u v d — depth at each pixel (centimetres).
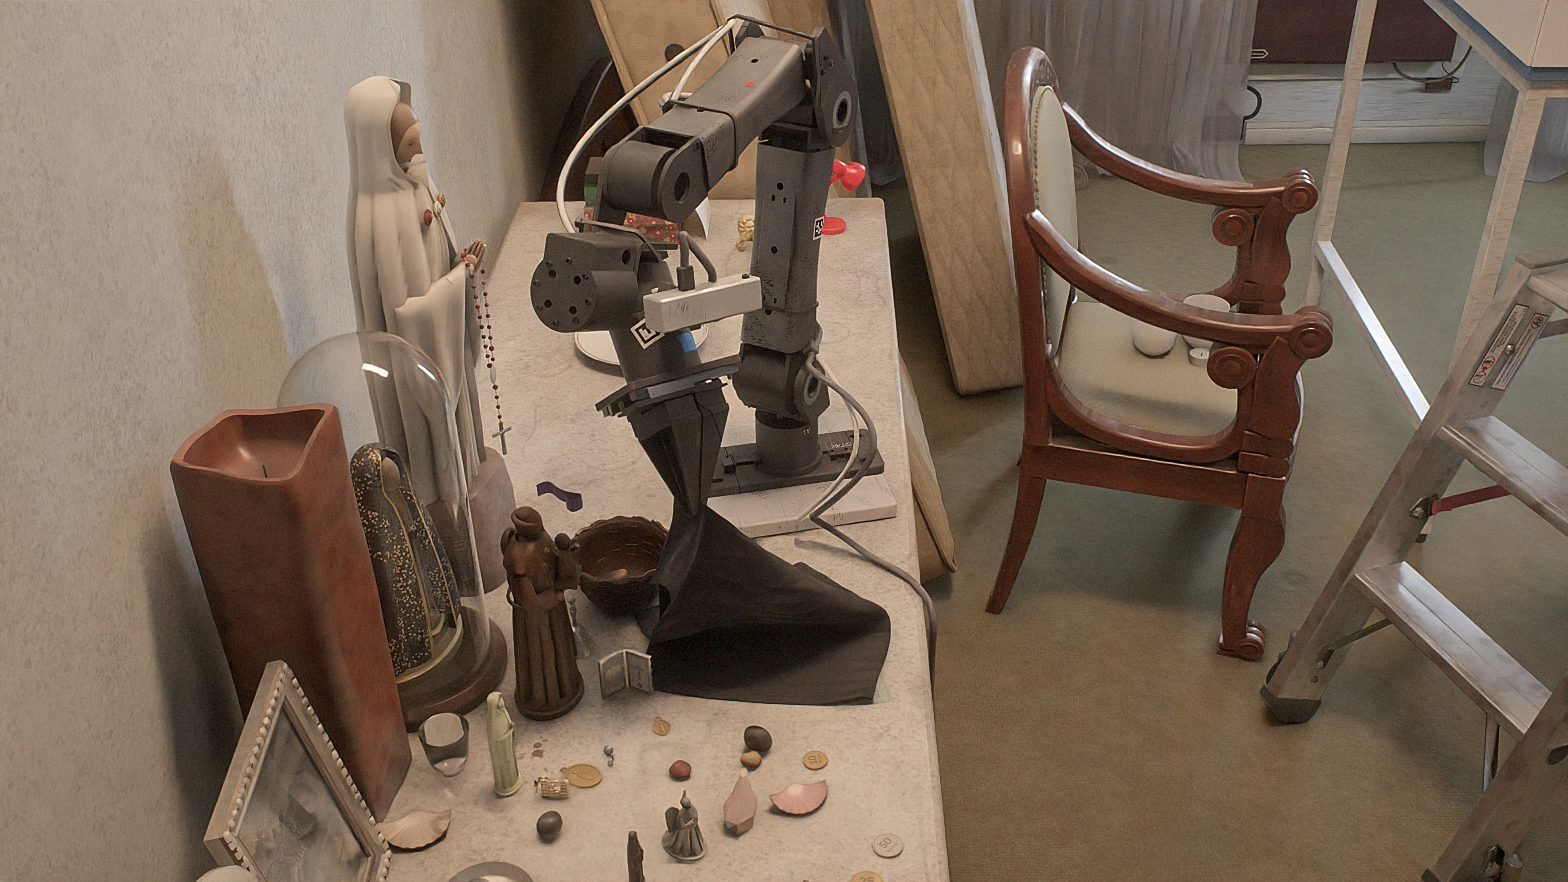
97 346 93.6
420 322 125.0
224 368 113.4
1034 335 229.3
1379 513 218.6
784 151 135.3
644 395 113.5
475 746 122.4
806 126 133.7
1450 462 216.2
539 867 111.6
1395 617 214.2
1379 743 232.5
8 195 83.4
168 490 103.5
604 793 117.7
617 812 116.0
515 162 222.5
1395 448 302.3
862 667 128.4
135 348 98.7
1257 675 246.3
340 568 104.7
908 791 117.2
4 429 82.8
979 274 302.8
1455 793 223.5
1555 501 195.4
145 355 100.2
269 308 122.8
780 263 139.0
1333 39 414.4
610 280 110.3
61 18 89.4
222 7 113.6
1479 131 436.2
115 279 96.0
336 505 103.5
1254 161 429.5
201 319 109.3
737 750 121.4
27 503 85.2
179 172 105.7
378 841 111.1
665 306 107.4
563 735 123.3
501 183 212.6
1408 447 215.4
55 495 88.3
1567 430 306.6
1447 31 412.7
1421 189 410.3
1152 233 390.3
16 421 84.1
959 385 317.4
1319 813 220.7
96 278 93.5
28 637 85.2
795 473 149.5
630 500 151.7
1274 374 220.4
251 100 119.3
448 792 118.2
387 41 157.0
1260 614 259.4
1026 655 251.7
